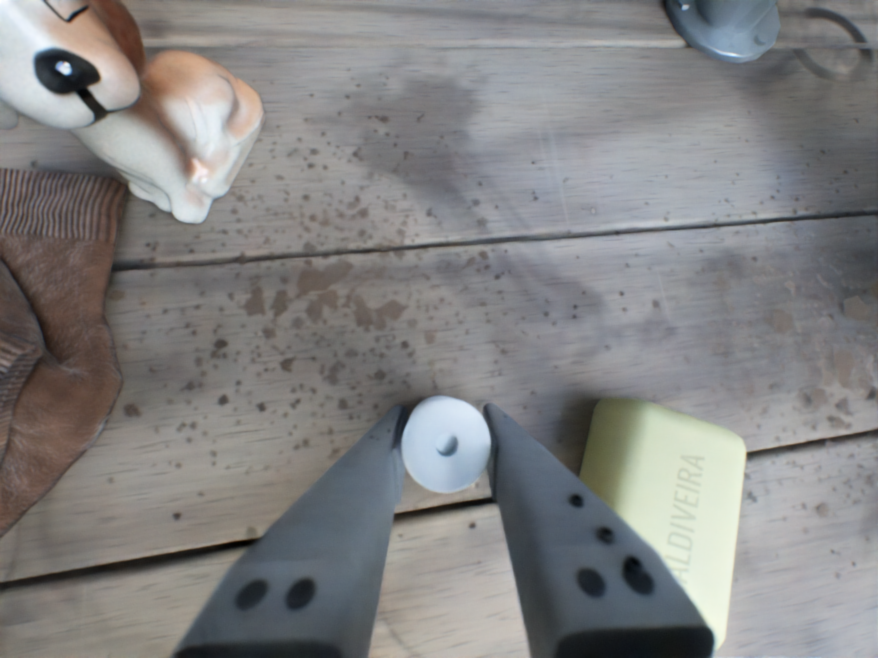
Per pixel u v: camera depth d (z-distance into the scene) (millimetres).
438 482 90
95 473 121
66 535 116
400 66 169
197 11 164
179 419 127
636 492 106
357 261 147
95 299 126
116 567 119
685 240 167
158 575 116
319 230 148
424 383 139
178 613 115
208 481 124
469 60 175
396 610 122
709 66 192
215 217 144
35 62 69
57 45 71
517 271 154
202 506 122
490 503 135
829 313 167
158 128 108
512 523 71
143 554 118
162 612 114
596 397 146
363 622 55
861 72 204
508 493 76
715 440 112
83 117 80
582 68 182
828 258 174
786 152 185
